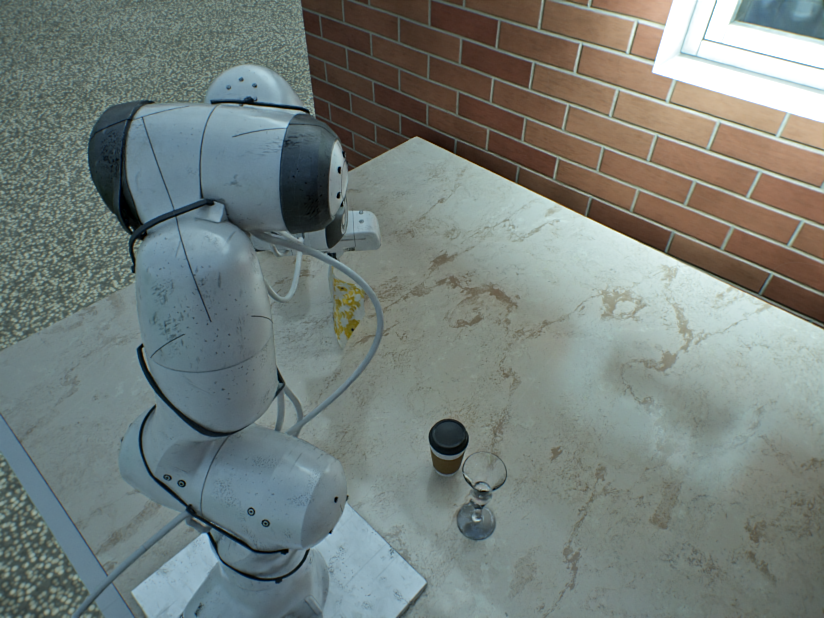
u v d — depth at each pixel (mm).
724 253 1417
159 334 467
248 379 511
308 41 2031
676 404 1127
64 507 971
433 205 1591
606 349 1225
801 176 1217
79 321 1271
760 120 1212
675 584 891
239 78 558
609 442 1065
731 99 1228
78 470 1019
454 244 1471
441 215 1558
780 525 959
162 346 472
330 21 1906
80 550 924
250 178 475
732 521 963
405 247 1461
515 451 1050
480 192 1637
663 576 899
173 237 452
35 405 1115
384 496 987
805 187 1223
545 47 1445
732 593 883
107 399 1125
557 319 1286
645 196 1477
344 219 923
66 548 927
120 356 1202
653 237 1524
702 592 884
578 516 965
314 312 1296
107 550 921
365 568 889
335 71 2019
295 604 773
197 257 445
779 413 1115
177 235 453
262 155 473
